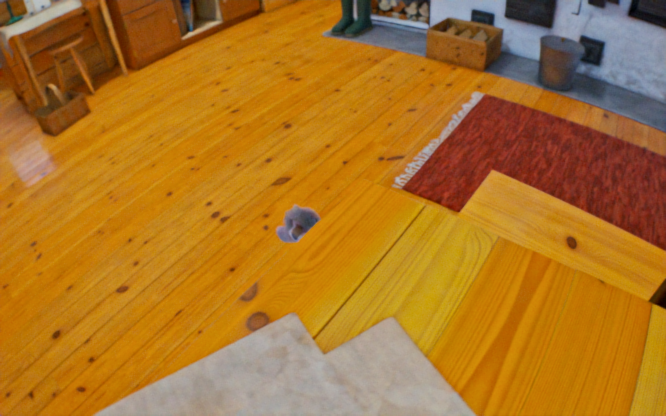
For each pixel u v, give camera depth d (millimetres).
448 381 310
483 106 2037
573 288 364
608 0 1904
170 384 318
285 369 327
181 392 313
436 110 2037
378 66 2488
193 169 1800
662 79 1987
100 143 2077
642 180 1531
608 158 1659
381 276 397
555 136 1805
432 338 342
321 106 2138
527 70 2373
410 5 2897
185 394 312
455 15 2672
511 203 888
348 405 300
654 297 427
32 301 1267
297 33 3094
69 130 2256
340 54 2680
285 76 2468
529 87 2206
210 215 1561
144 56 2837
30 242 1509
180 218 1559
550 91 2165
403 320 358
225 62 2756
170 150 1939
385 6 3073
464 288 378
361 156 1777
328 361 331
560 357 313
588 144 1746
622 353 304
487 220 854
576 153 1697
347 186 1634
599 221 823
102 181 1797
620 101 2063
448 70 2401
